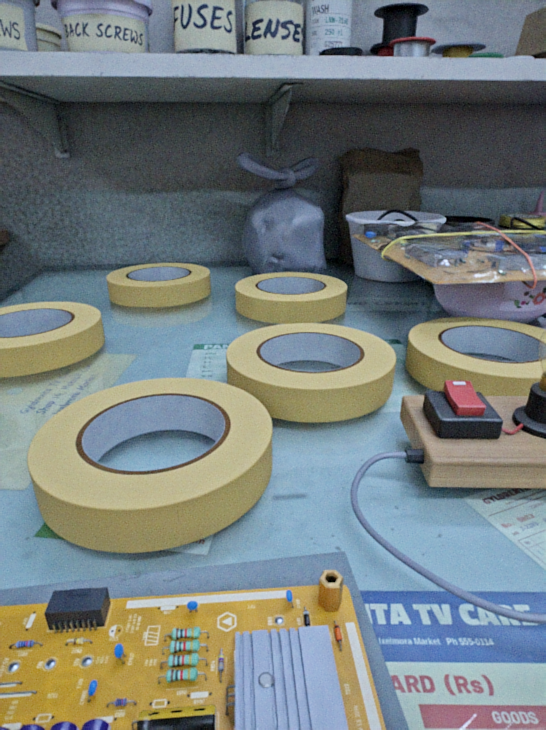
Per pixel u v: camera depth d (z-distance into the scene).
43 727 0.133
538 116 0.757
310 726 0.130
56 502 0.208
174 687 0.149
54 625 0.164
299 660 0.147
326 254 0.812
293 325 0.413
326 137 0.736
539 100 0.700
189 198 0.751
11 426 0.330
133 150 0.714
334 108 0.720
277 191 0.662
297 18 0.524
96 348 0.426
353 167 0.712
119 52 0.498
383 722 0.139
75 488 0.212
